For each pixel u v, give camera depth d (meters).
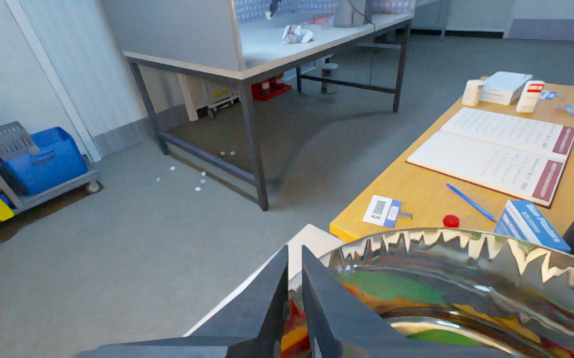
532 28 4.699
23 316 1.348
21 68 2.001
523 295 0.154
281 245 1.572
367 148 2.338
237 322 0.072
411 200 0.642
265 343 0.076
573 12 4.325
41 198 1.860
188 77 2.924
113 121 2.548
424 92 3.235
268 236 1.635
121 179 2.264
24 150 1.819
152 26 1.602
